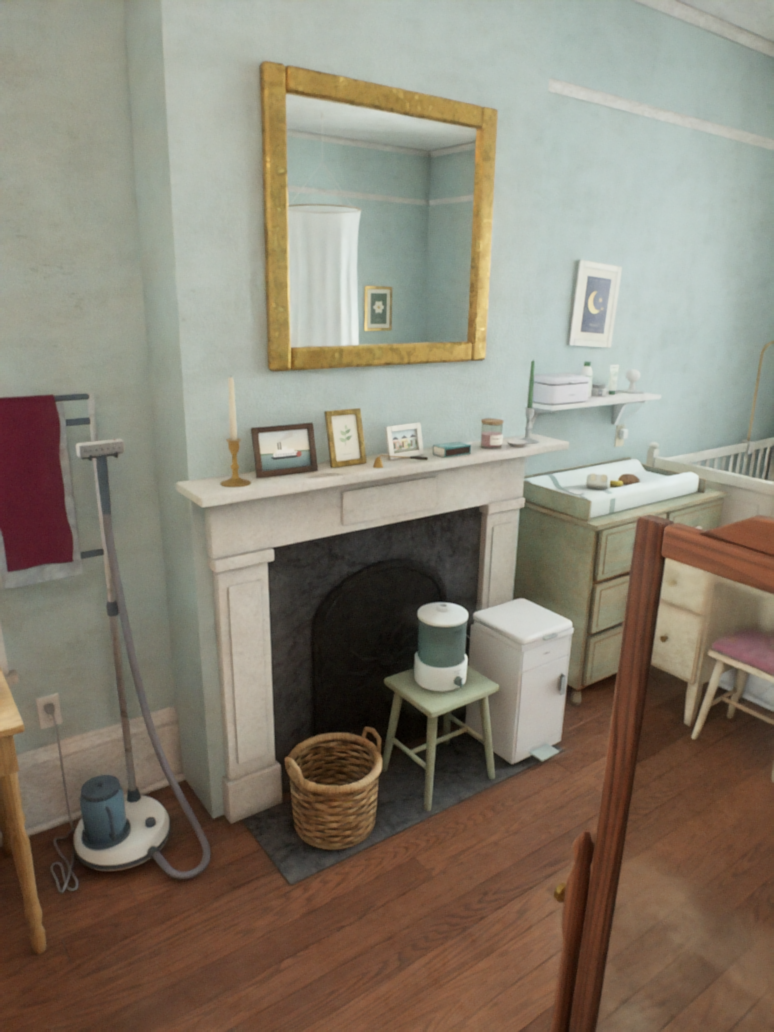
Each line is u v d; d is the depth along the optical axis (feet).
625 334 11.913
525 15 8.017
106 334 7.232
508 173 8.438
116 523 7.774
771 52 12.280
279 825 8.190
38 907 6.403
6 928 6.763
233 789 8.105
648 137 11.076
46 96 6.408
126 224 7.080
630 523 10.197
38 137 6.455
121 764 8.439
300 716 8.608
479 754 9.536
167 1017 5.975
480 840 8.054
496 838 8.088
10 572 6.758
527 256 8.932
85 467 7.438
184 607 7.844
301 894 7.272
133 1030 5.855
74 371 7.144
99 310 7.136
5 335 6.708
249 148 6.622
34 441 6.578
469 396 8.951
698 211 12.240
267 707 8.158
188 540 7.386
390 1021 5.995
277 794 8.498
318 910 7.086
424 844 7.979
